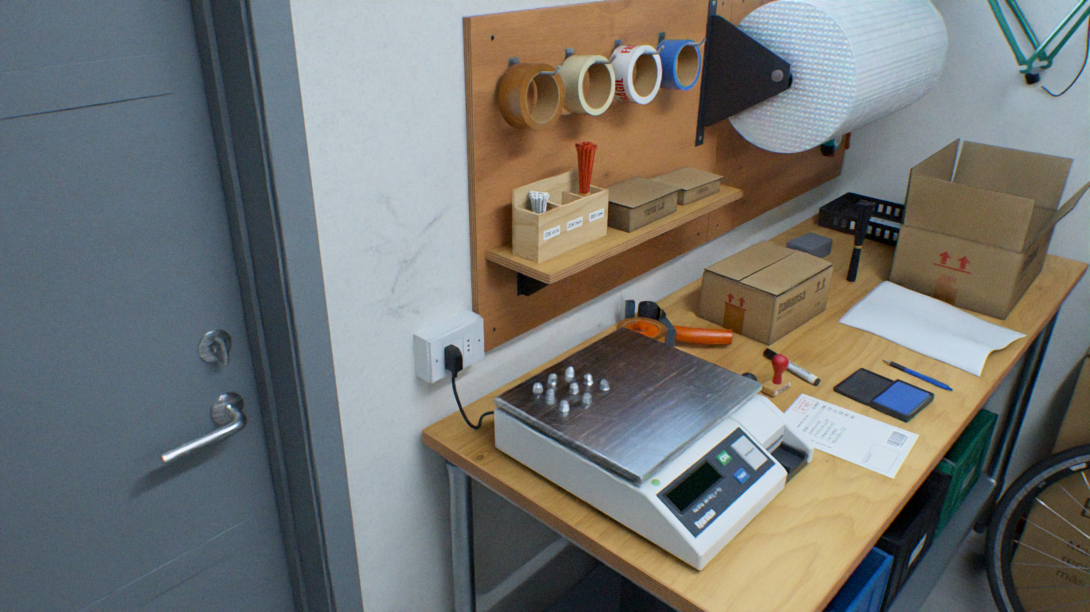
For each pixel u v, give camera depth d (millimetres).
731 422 1267
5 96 897
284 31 989
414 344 1338
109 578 1180
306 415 1208
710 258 2020
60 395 1046
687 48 1548
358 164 1146
